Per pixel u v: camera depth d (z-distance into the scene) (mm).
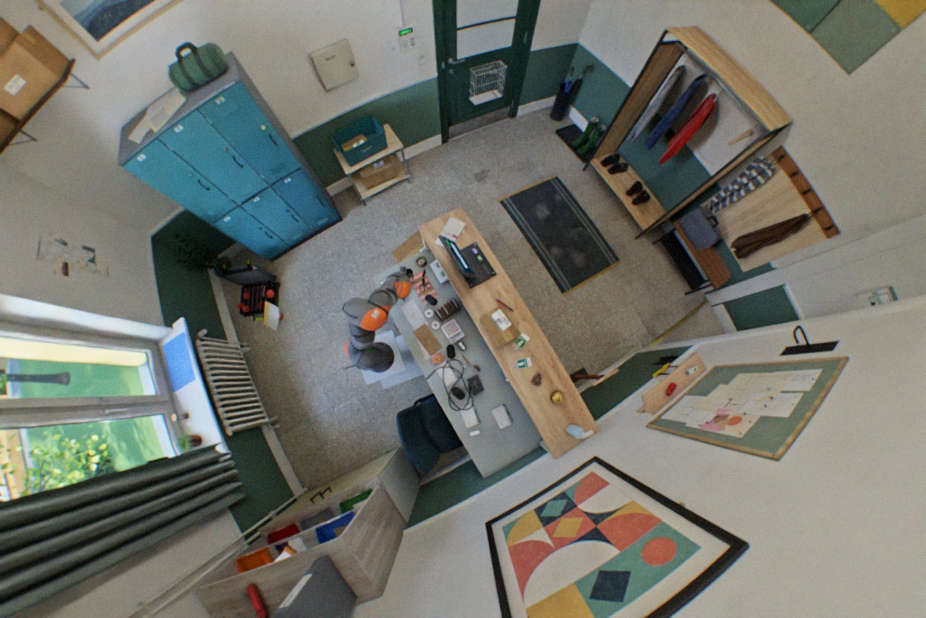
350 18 1388
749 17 1005
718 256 2391
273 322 2671
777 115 1164
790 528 385
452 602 794
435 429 2113
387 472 1869
